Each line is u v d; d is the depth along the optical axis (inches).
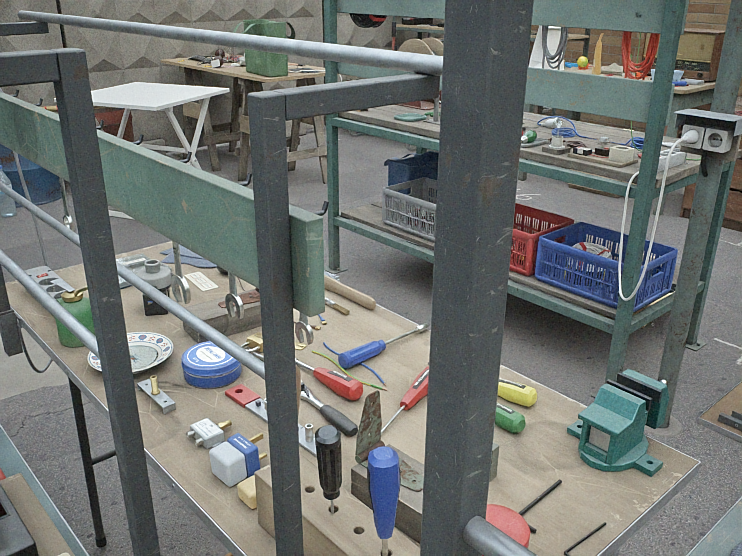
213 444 38.60
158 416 41.25
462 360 9.79
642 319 93.43
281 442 23.61
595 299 95.81
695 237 78.92
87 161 19.94
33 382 98.79
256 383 44.62
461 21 8.26
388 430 40.08
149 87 167.76
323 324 52.15
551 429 40.18
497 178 8.87
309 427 38.35
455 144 8.84
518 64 8.46
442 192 9.23
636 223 85.18
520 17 8.22
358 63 25.31
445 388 10.23
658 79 78.46
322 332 50.99
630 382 38.42
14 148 41.45
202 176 24.80
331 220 132.11
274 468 24.44
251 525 33.12
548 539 32.33
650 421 38.73
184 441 39.06
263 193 20.23
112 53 197.39
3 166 168.69
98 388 44.00
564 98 89.89
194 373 43.59
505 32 8.13
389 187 123.94
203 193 24.74
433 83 23.18
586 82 86.96
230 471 35.09
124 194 30.31
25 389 97.12
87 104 19.46
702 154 74.52
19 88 184.11
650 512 34.43
